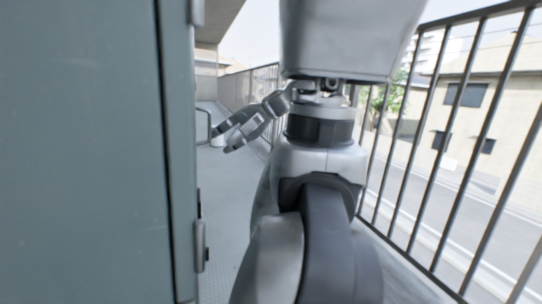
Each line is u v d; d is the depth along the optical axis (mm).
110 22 111
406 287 916
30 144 114
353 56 182
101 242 142
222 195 1546
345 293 147
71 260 138
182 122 140
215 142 2701
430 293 898
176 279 174
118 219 141
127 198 139
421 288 918
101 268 147
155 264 161
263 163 2277
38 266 132
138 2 113
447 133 794
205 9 4909
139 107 127
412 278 966
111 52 115
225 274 904
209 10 4953
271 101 449
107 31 111
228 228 1196
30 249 128
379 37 173
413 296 877
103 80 117
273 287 149
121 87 121
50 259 134
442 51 805
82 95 116
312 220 175
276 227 178
